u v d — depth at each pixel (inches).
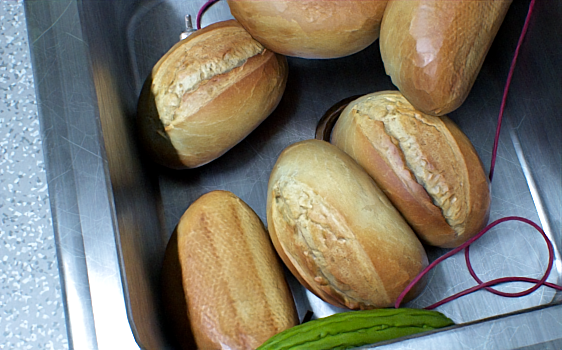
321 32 26.77
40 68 23.28
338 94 30.59
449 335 20.52
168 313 25.12
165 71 27.74
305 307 27.72
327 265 24.96
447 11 24.81
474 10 25.05
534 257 28.27
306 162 25.33
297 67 31.02
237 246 25.36
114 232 21.61
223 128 27.57
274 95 28.54
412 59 25.03
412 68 25.12
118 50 29.12
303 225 24.91
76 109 22.87
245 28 27.94
